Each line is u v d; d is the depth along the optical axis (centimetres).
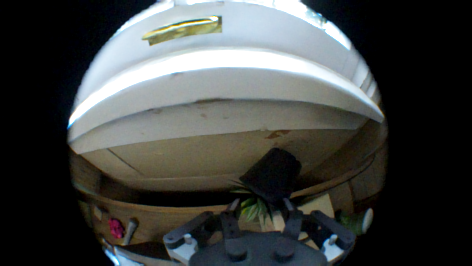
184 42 8.8
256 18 6.9
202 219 9.1
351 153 25.3
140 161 22.1
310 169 48.2
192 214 36.7
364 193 60.4
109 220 26.5
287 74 5.5
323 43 7.8
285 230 5.9
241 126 15.5
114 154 18.3
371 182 52.5
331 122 16.2
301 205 25.8
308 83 5.9
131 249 14.3
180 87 5.7
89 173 17.9
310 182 49.0
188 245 6.2
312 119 15.3
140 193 52.9
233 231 6.6
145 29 5.7
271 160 15.3
